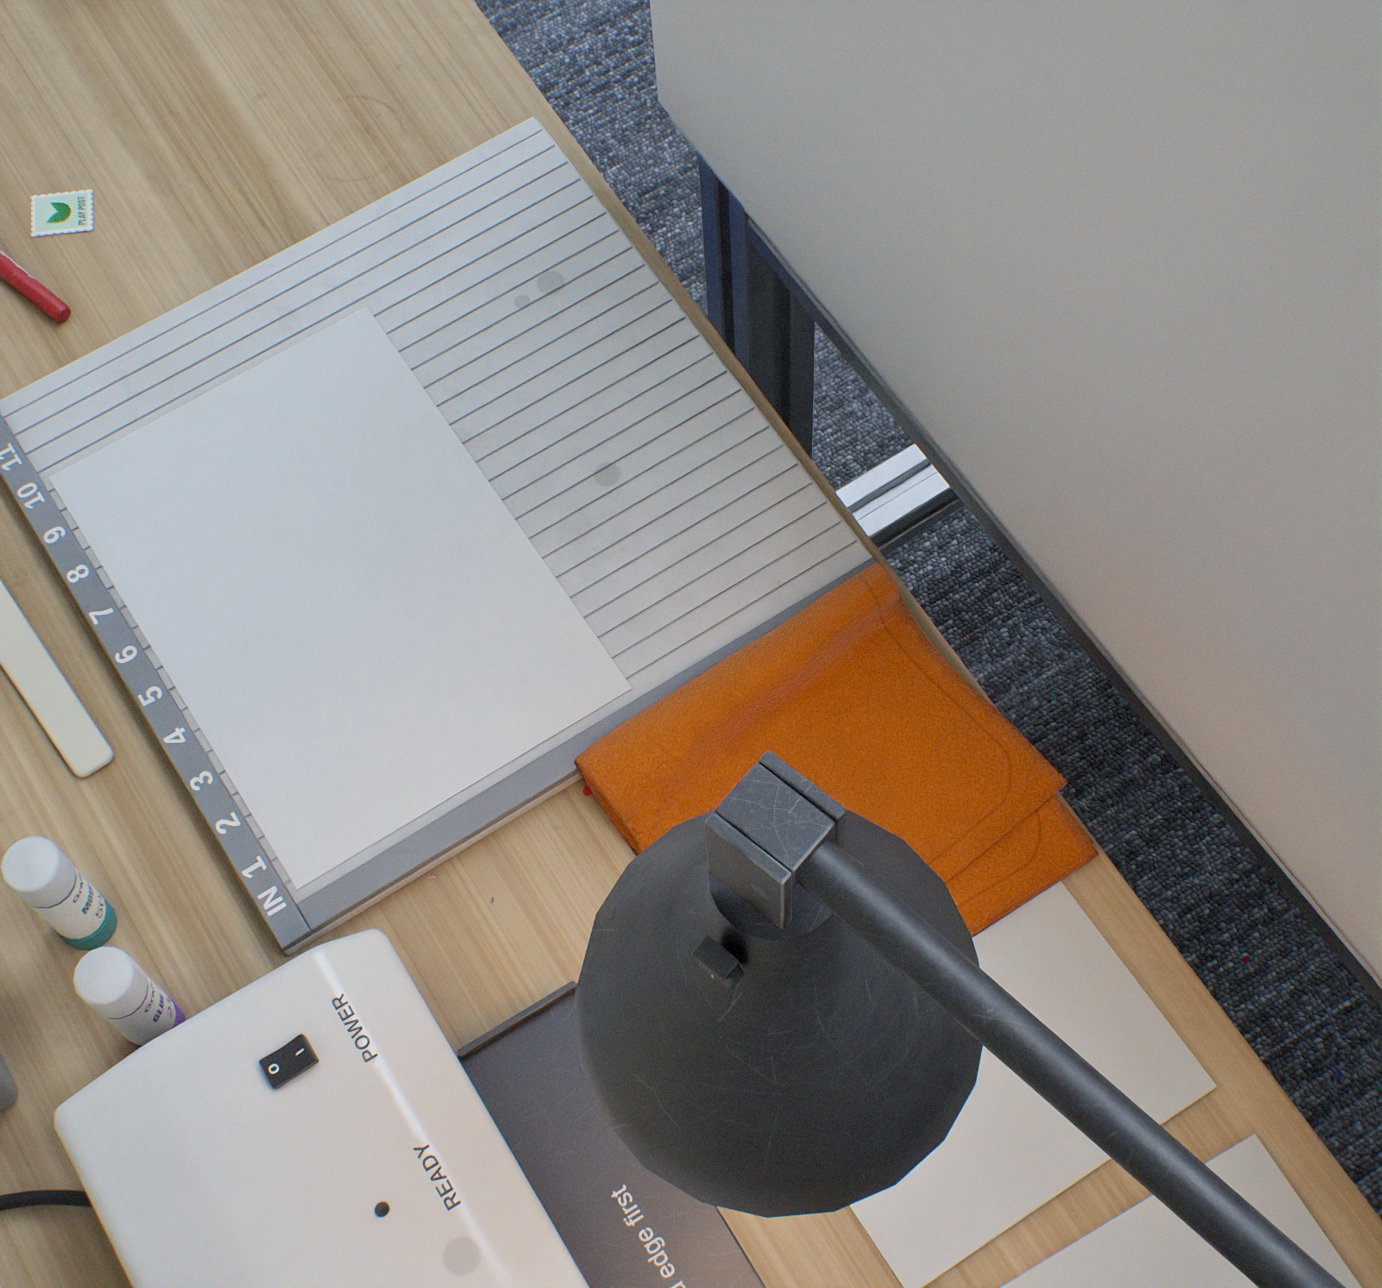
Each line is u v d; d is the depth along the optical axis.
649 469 1.064
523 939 0.979
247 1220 0.845
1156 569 0.925
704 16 1.035
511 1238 0.846
